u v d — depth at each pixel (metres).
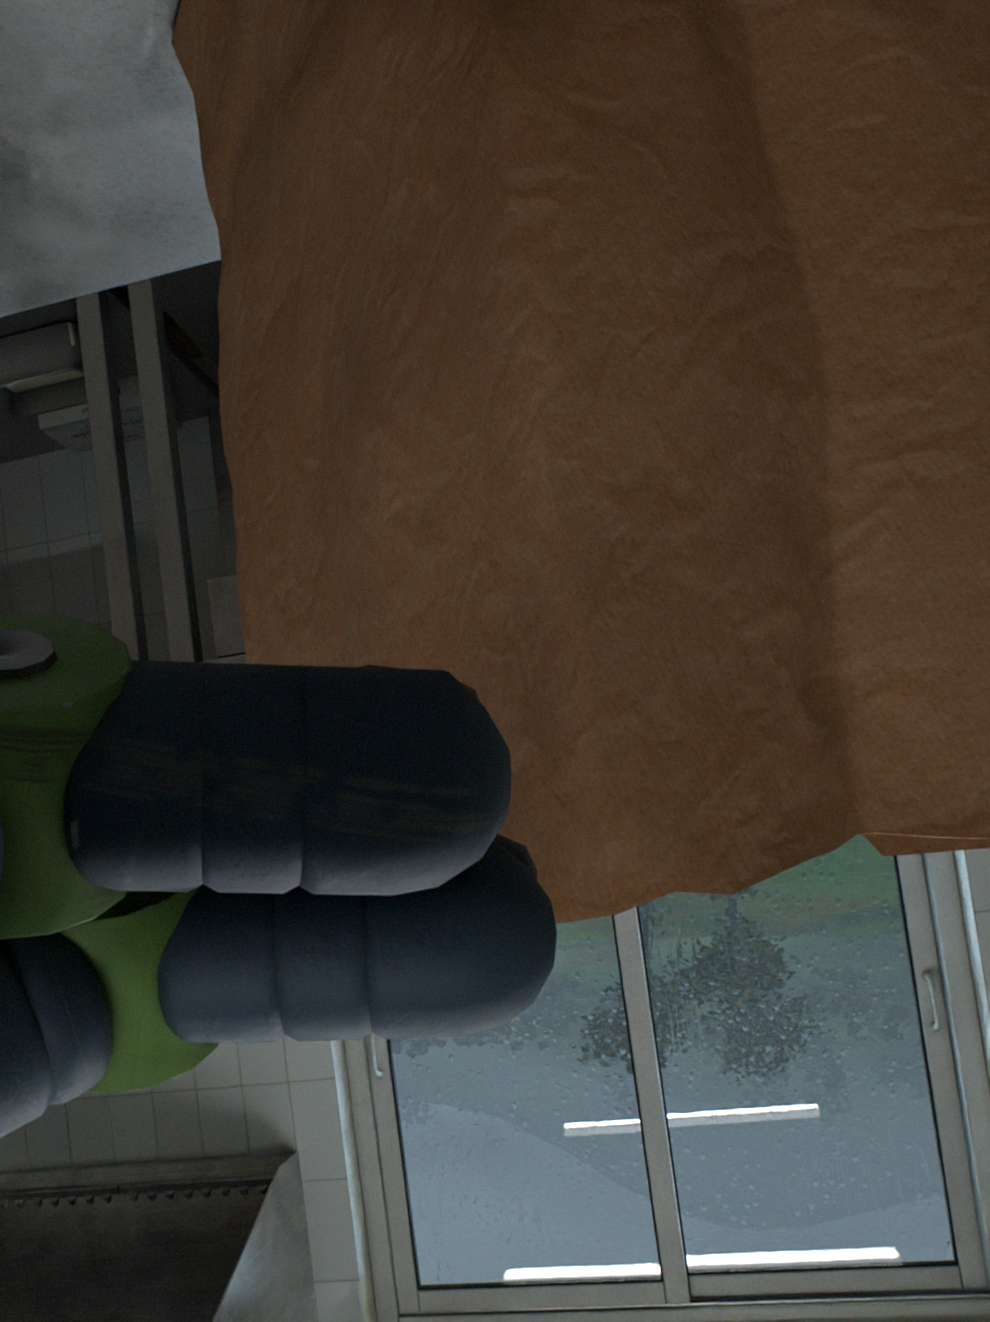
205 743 0.068
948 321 0.279
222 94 0.451
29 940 0.078
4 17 0.473
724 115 0.275
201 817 0.068
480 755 0.070
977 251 0.281
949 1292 2.312
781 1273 2.380
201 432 2.615
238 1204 2.498
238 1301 2.105
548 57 0.251
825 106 0.285
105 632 0.073
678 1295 2.396
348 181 0.321
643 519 0.247
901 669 0.279
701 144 0.265
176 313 2.115
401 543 0.302
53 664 0.069
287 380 0.386
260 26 0.396
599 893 0.232
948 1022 2.323
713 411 0.257
